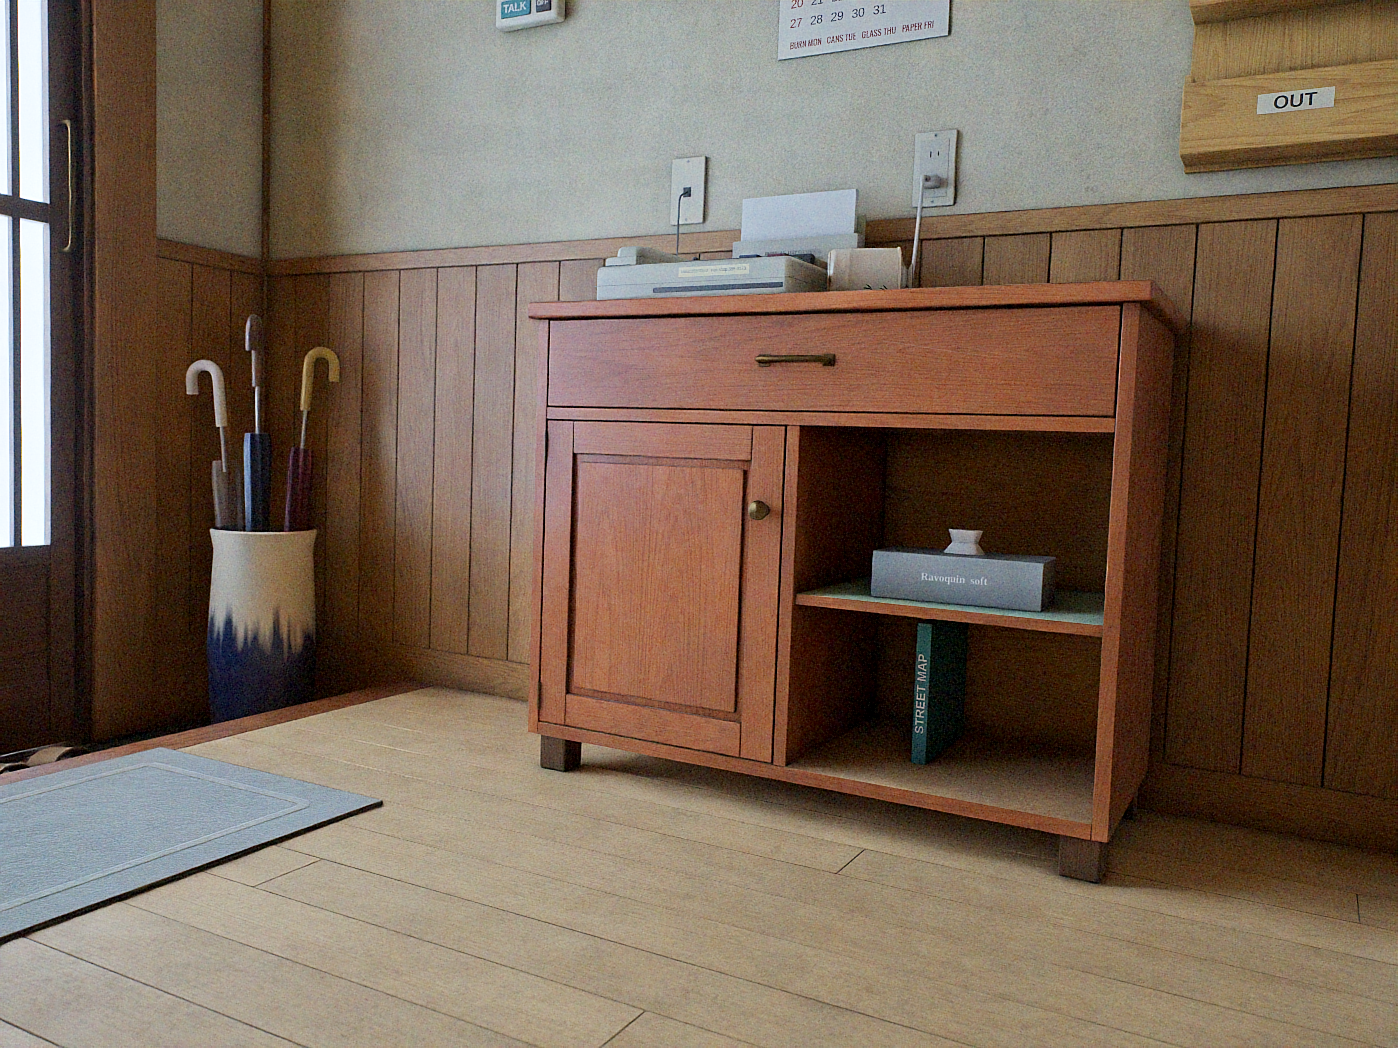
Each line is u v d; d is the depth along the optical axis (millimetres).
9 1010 1063
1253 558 1711
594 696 1820
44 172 2285
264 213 2691
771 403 1642
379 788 1756
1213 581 1737
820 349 1602
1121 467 1415
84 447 2348
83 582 2366
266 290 2705
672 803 1733
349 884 1380
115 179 2357
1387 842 1639
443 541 2473
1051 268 1834
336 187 2592
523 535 2368
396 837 1547
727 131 2110
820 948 1249
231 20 2592
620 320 1760
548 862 1473
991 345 1486
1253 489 1706
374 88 2525
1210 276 1723
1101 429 1424
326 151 2602
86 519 2360
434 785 1780
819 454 1692
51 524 2325
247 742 1990
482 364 2402
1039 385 1459
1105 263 1794
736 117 2100
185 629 2576
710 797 1769
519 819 1635
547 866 1459
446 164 2435
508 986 1137
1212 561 1737
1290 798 1696
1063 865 1488
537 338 2331
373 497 2568
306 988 1120
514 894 1366
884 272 1689
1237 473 1715
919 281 1942
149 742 1968
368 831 1564
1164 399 1672
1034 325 1459
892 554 1625
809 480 1665
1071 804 1529
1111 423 1418
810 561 1688
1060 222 1819
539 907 1330
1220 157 1669
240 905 1310
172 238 2493
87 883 1343
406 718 2194
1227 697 1734
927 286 1933
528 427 2351
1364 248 1627
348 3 2551
